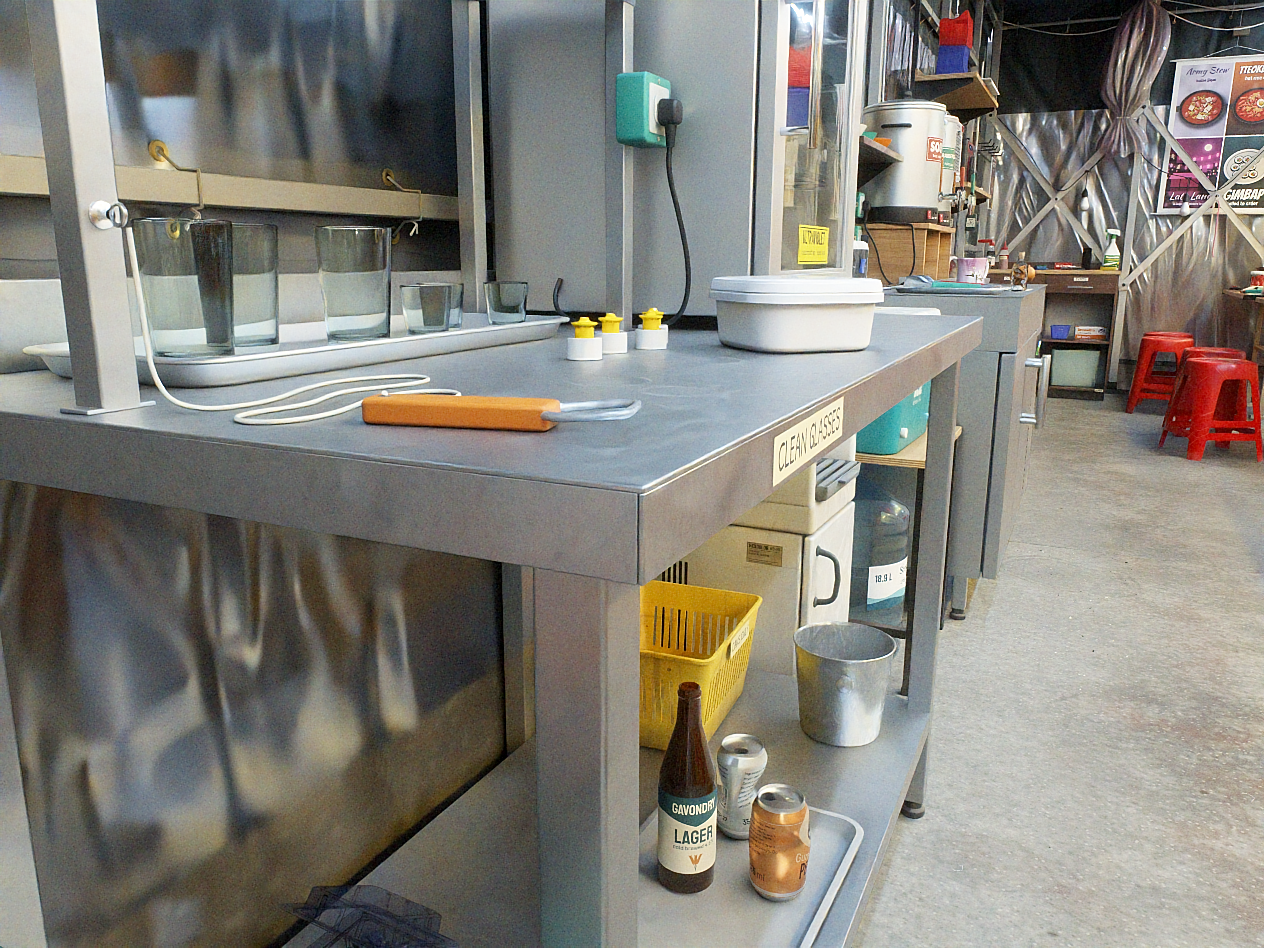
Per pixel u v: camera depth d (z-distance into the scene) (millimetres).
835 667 1422
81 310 530
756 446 499
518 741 1563
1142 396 5806
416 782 1403
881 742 1475
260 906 1162
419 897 1115
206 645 1043
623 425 508
